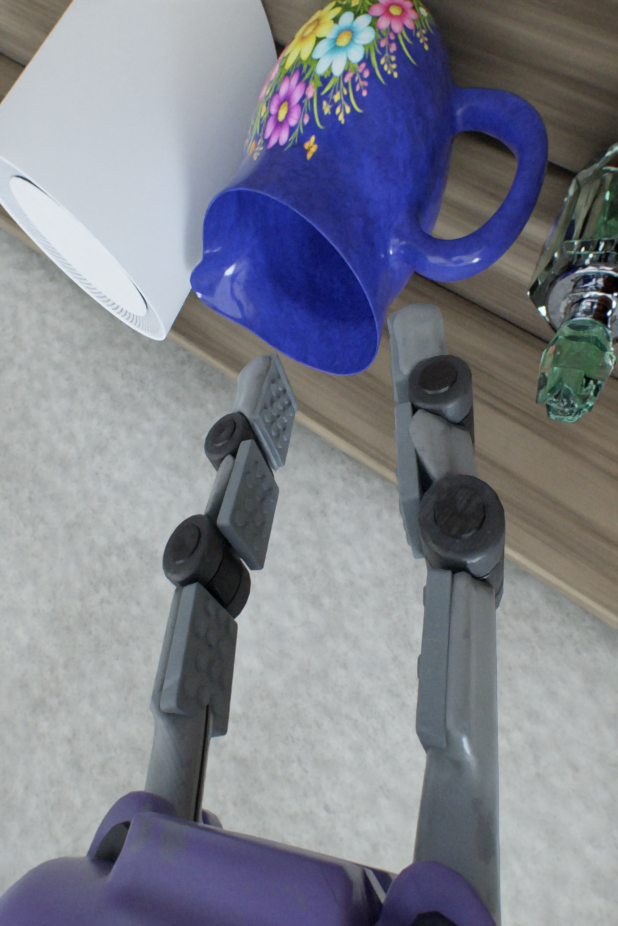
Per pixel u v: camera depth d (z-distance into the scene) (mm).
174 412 304
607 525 236
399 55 134
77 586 280
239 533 78
